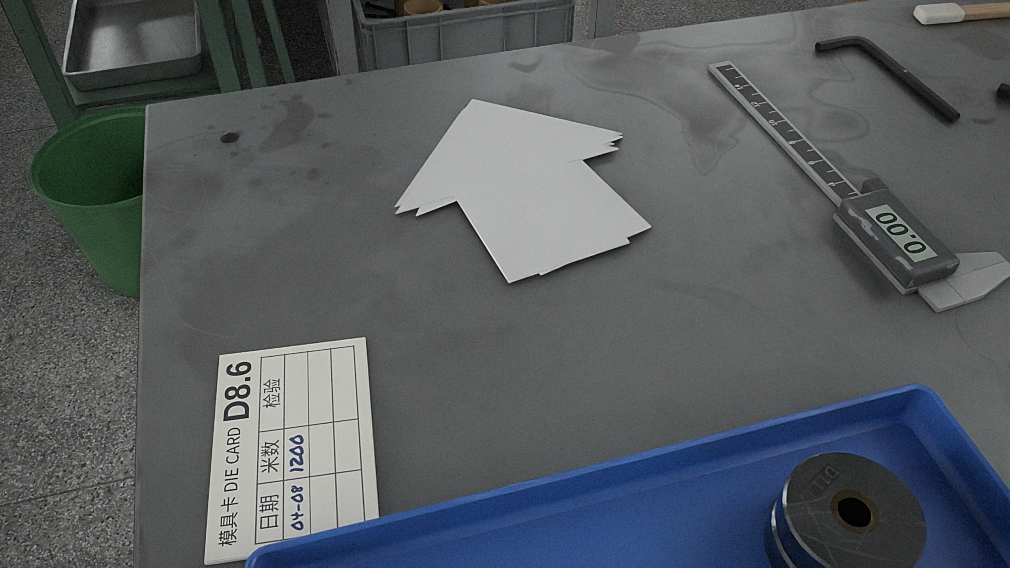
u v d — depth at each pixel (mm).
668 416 357
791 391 366
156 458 341
